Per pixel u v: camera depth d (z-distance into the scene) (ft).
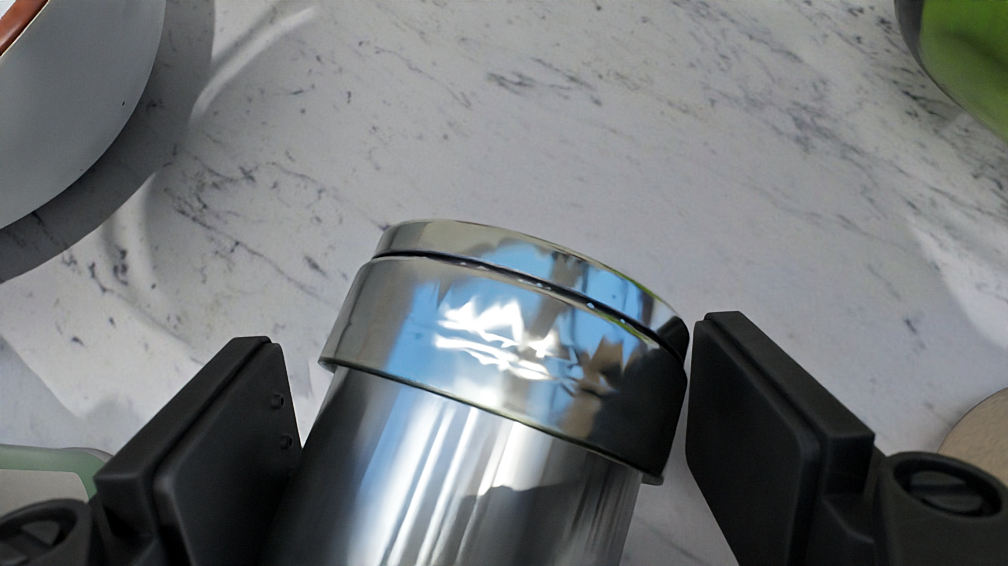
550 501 0.248
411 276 0.272
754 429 0.252
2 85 0.329
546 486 0.248
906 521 0.174
